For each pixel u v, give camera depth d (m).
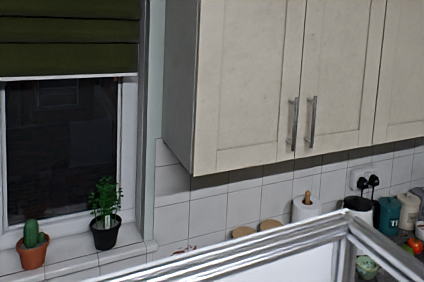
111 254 1.262
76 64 1.181
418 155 2.011
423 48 1.440
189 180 1.386
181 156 1.126
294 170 1.617
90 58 1.198
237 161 1.104
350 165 1.776
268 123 1.146
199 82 1.013
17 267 1.177
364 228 0.643
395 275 0.564
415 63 1.430
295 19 1.133
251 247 0.568
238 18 1.049
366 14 1.276
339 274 0.670
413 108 1.461
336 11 1.212
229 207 1.485
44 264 1.197
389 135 1.407
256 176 1.526
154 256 1.361
